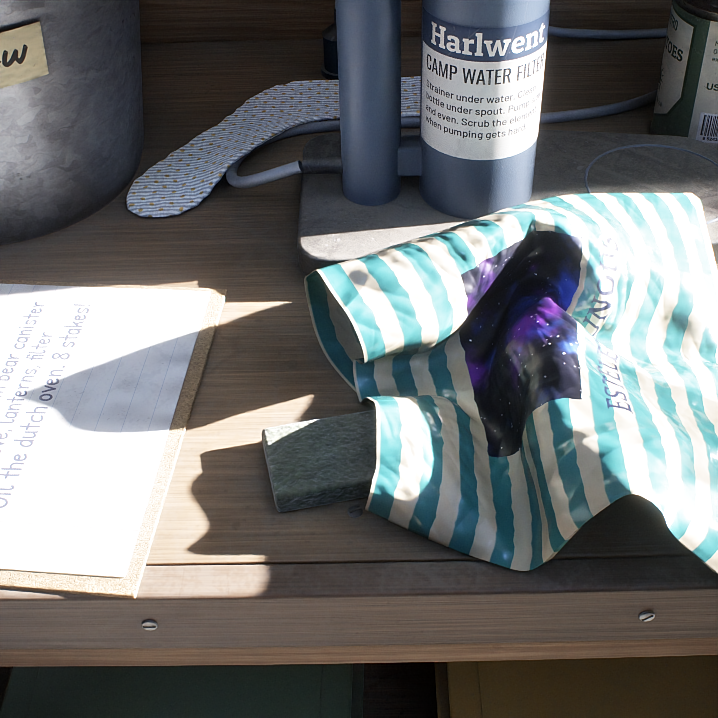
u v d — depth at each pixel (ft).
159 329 2.108
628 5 2.989
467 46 1.980
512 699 3.105
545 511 1.644
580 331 1.843
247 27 3.030
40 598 1.661
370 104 2.119
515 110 2.077
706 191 2.296
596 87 2.816
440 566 1.687
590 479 1.567
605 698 3.099
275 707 3.103
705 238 2.099
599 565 1.681
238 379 2.016
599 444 1.607
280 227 2.375
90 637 1.730
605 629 1.722
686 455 1.643
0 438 1.897
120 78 2.299
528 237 1.923
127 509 1.771
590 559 1.691
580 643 1.924
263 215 2.411
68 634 1.724
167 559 1.710
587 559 1.691
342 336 2.048
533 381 1.756
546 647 1.931
